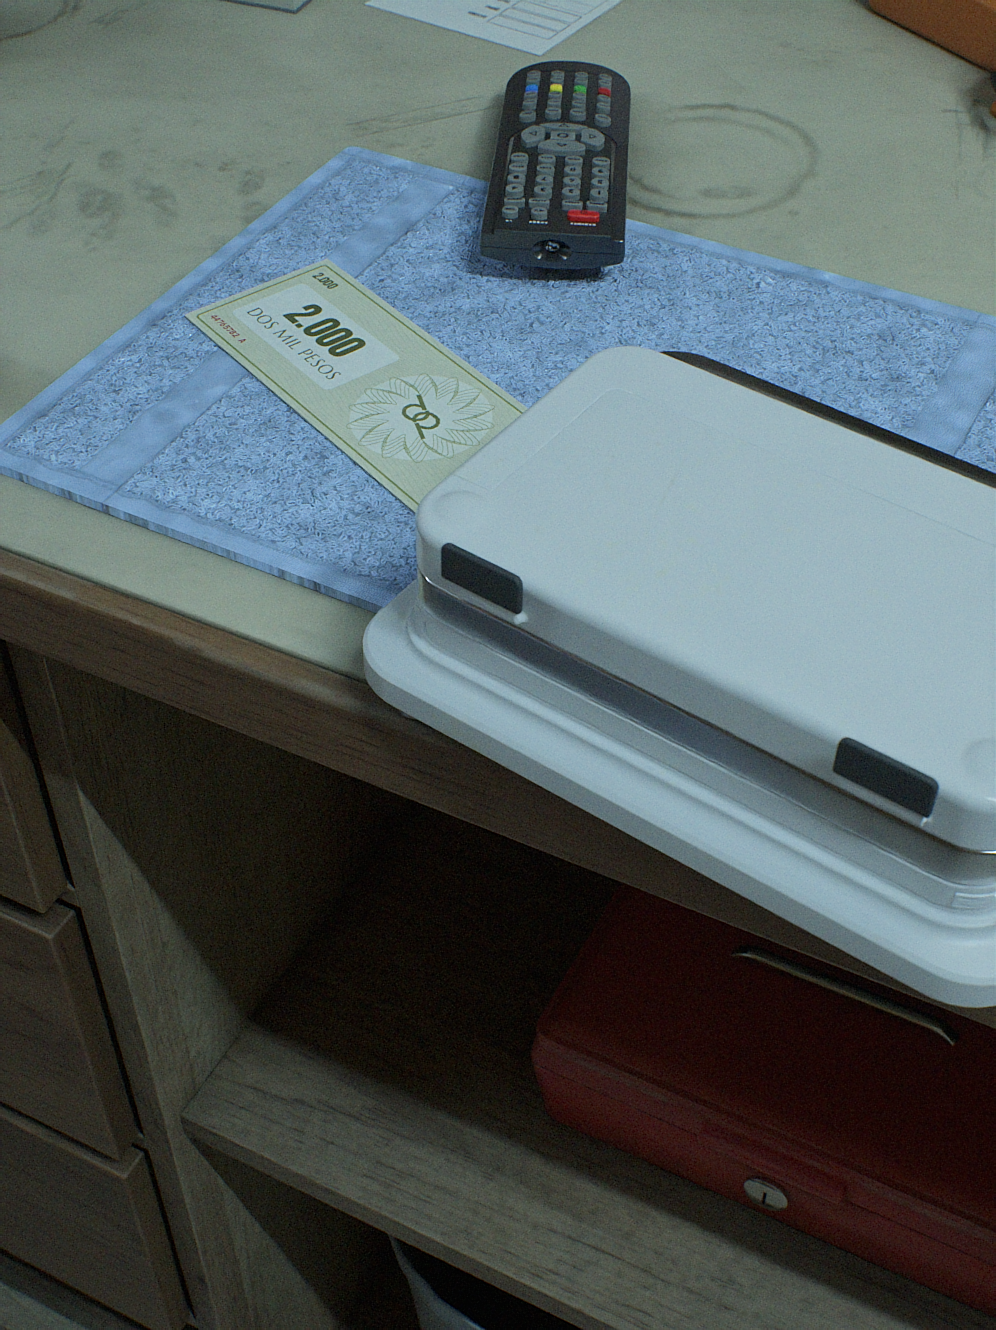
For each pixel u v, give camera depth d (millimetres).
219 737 792
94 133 783
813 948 492
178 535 576
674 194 738
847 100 798
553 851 521
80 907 797
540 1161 861
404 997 931
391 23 861
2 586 572
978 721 420
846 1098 790
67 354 657
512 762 481
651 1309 806
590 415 504
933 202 731
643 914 866
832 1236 817
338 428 612
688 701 442
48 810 748
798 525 471
